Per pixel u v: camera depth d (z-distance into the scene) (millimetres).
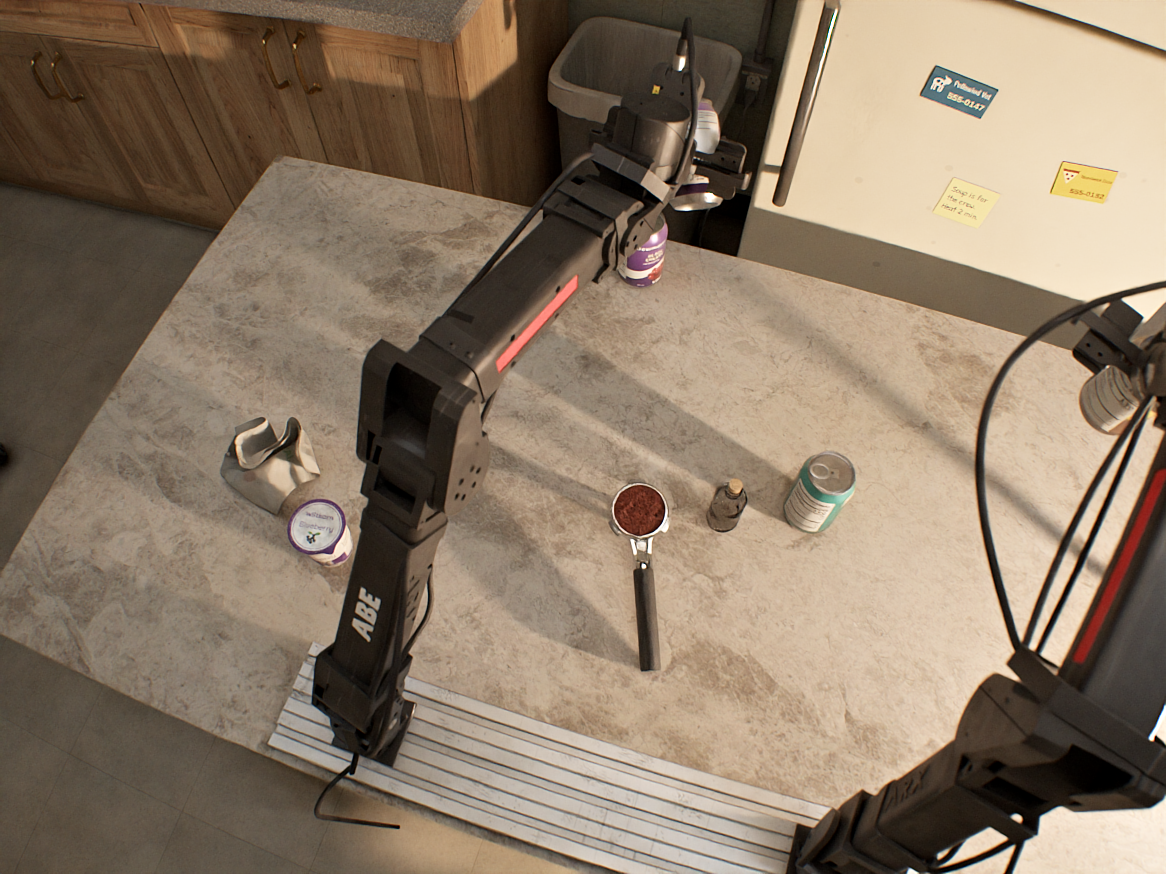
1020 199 1077
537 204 641
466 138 1547
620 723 843
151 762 1532
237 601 900
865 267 1302
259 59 1511
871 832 577
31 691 1589
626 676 868
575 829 753
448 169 1632
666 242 1174
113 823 1467
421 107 1508
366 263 1149
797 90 1057
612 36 1800
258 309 1107
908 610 905
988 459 1004
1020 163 1027
